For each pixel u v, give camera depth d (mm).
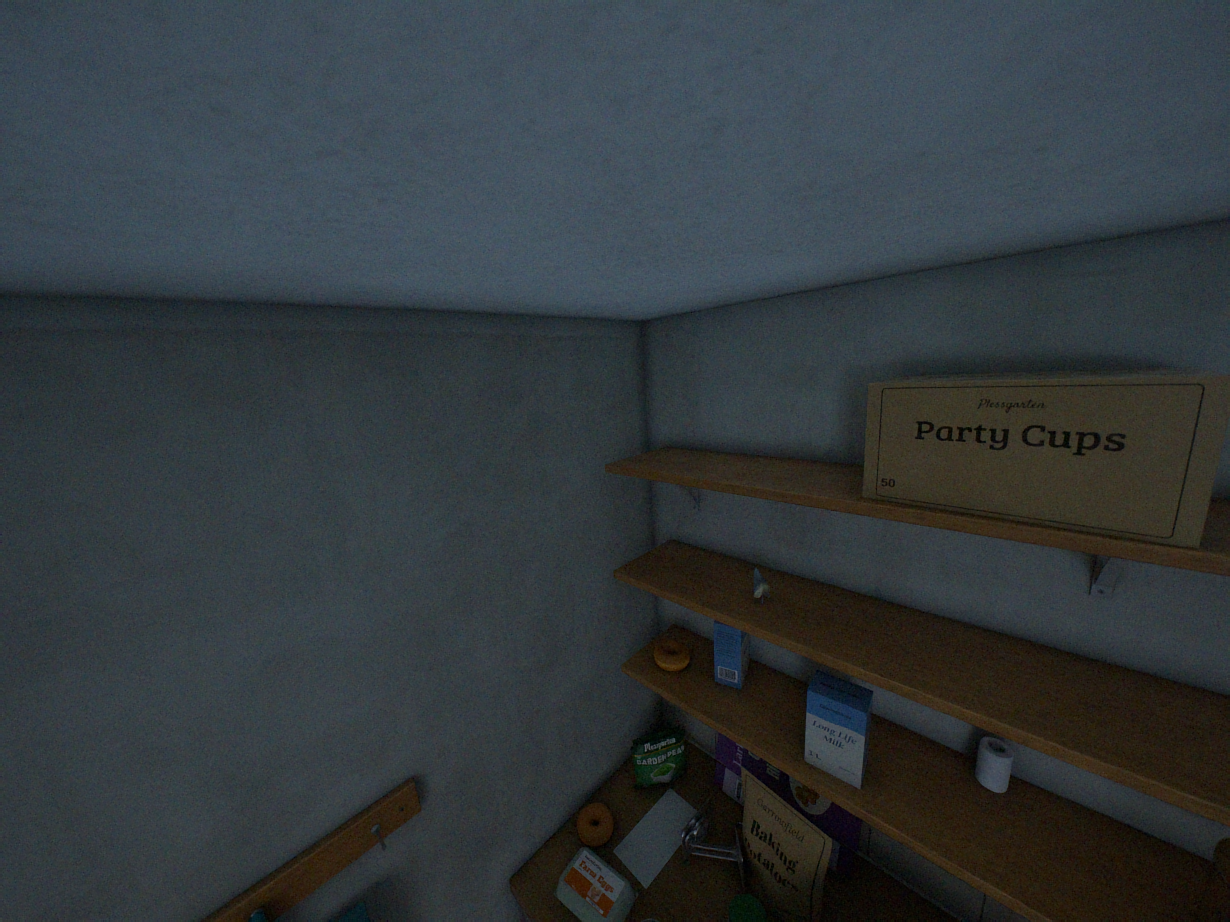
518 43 154
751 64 174
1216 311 471
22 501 415
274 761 596
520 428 851
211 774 545
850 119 220
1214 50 175
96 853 471
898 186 314
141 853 499
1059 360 572
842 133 233
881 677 609
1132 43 170
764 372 880
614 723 1162
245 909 568
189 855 533
